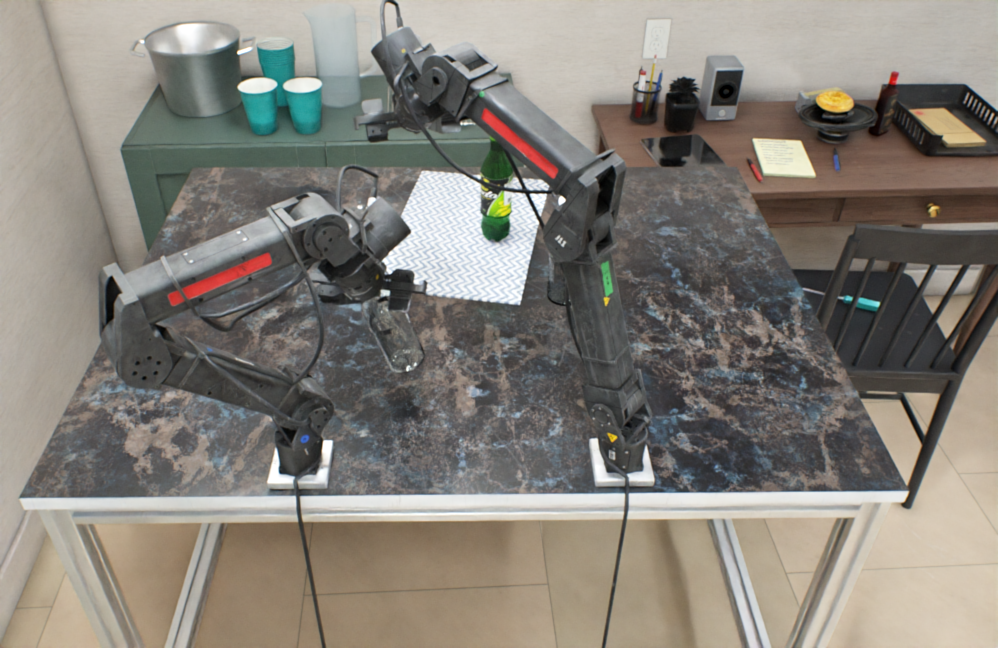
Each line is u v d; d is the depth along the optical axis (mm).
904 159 2303
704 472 1247
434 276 1628
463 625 2035
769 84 2586
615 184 1040
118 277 943
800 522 2285
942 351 2043
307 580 2131
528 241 1728
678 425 1323
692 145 2342
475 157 2173
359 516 1250
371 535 2241
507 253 1693
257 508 1235
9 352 2097
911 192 2182
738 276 1643
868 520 1289
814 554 2204
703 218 1812
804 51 2529
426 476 1237
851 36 2510
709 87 2440
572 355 1453
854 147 2357
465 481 1230
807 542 2234
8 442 2080
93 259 2627
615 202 1065
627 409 1160
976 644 2006
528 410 1347
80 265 2530
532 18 2423
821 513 1263
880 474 1246
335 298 1194
